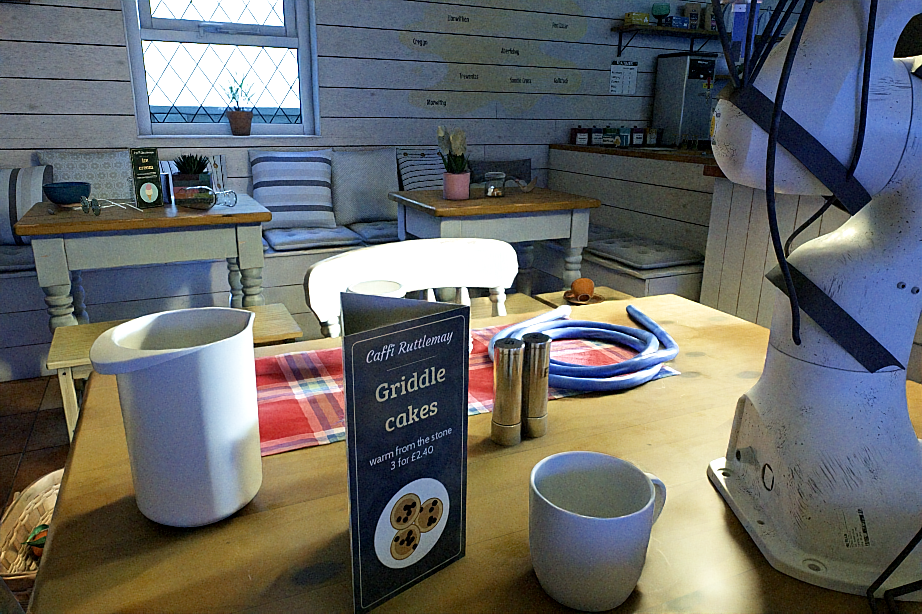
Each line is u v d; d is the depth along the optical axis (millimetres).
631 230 3399
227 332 588
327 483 610
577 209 2671
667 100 4122
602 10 3924
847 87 473
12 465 2038
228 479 534
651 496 451
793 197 2182
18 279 2577
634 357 867
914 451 514
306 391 805
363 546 437
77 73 2865
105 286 2720
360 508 427
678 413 763
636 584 485
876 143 480
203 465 517
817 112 482
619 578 442
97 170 2887
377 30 3379
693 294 2821
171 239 2146
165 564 498
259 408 755
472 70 3664
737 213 2400
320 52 3285
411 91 3543
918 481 495
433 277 1231
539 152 3994
